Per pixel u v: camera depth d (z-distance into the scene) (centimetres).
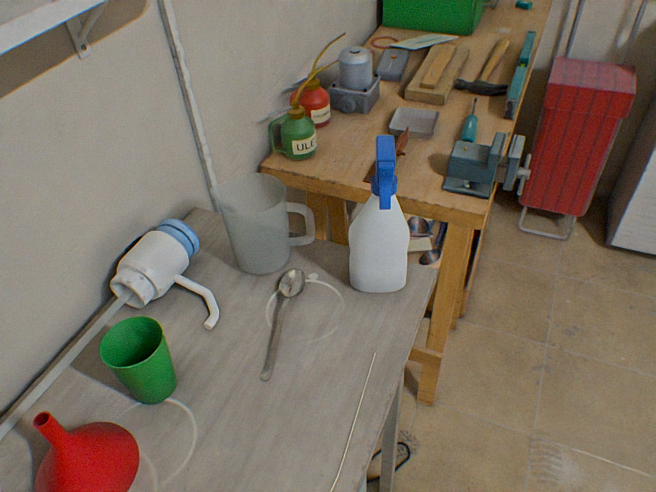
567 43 182.9
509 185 96.5
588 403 151.7
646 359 161.3
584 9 173.8
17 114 57.9
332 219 149.6
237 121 101.2
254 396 64.8
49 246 66.4
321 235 134.1
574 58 185.3
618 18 171.7
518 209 215.5
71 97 64.0
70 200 67.8
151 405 64.6
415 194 100.0
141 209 81.2
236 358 69.0
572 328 171.0
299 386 65.5
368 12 154.4
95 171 70.5
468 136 108.4
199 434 61.5
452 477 138.5
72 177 67.2
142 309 76.0
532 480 136.9
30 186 61.7
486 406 152.7
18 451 61.2
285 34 110.6
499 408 152.0
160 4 73.6
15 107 57.5
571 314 175.2
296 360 68.3
